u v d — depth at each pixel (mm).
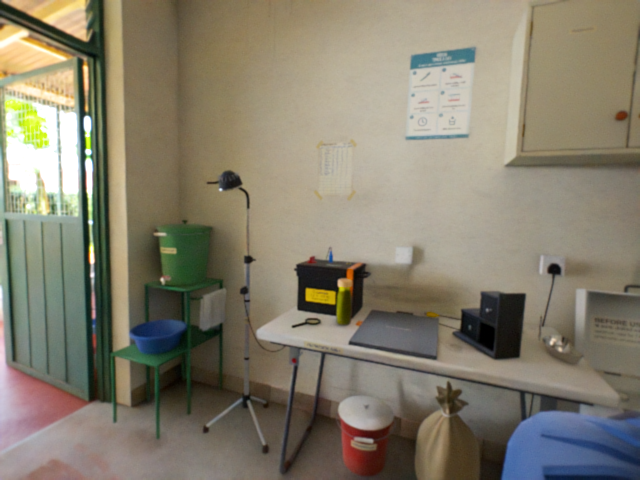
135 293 1949
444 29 1564
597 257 1409
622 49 1124
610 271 1396
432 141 1618
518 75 1298
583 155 1202
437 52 1582
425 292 1680
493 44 1495
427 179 1639
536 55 1214
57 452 1587
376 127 1713
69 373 2085
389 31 1656
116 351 1790
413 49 1621
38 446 1623
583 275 1432
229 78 2017
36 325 2222
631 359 1320
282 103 1899
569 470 181
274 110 1921
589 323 1380
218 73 2044
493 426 1606
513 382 1006
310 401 1953
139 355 1749
